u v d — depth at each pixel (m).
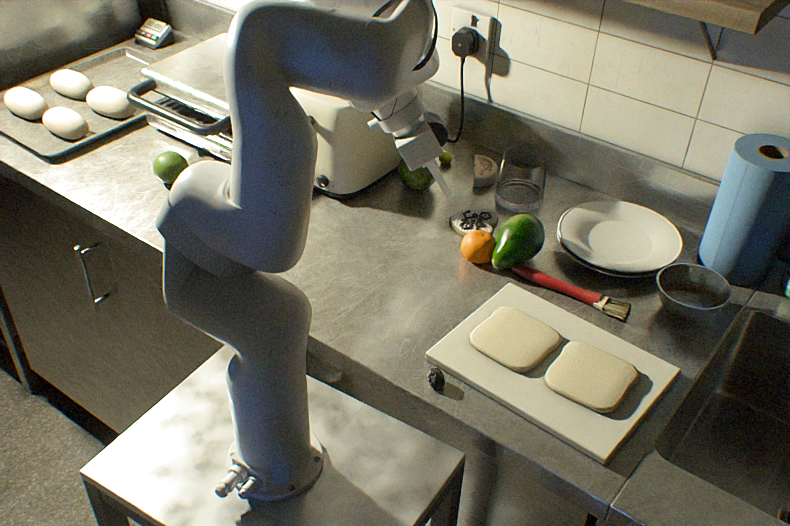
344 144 1.483
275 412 0.978
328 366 1.310
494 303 1.317
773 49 1.282
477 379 1.190
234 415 1.008
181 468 1.099
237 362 0.940
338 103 1.456
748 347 1.387
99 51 2.097
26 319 2.093
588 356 1.214
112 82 1.909
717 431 1.397
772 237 1.323
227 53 0.802
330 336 1.276
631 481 1.077
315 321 1.301
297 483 1.071
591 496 1.062
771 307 1.346
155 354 1.693
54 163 1.642
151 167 1.636
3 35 1.877
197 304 0.919
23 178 1.627
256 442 1.013
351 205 1.548
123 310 1.679
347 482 1.086
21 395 2.363
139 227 1.483
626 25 1.407
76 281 1.776
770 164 1.257
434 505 1.091
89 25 2.043
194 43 2.082
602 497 1.057
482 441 1.145
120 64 1.981
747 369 1.411
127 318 1.687
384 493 1.074
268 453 1.024
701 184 1.458
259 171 0.814
